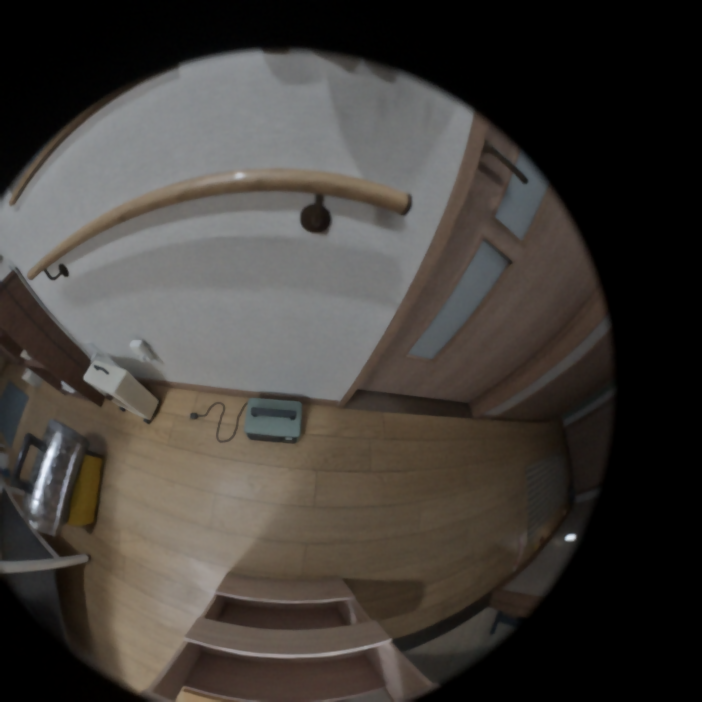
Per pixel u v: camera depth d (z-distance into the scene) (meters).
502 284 0.256
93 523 0.500
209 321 0.480
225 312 0.449
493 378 0.603
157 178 0.156
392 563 0.498
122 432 0.752
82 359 0.646
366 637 0.157
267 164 0.160
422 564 0.470
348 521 0.610
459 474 0.662
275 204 0.221
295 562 0.532
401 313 0.364
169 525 0.573
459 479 0.649
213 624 0.205
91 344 0.595
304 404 0.856
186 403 0.844
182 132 0.093
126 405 0.656
